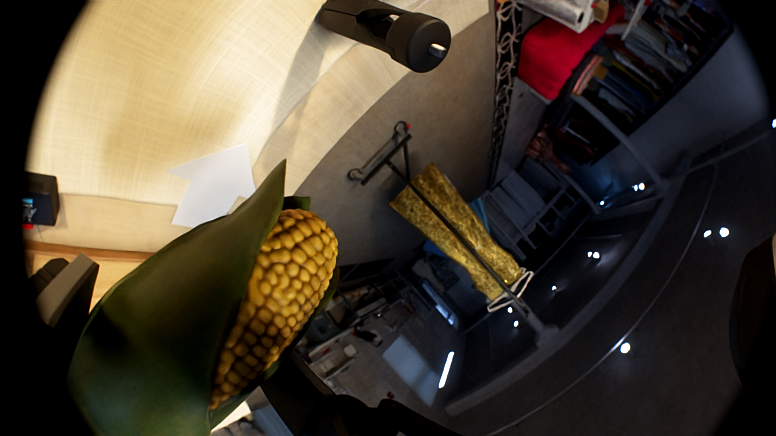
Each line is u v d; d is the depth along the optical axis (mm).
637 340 1800
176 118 112
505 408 2982
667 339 1277
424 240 6683
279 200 54
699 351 674
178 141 126
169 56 74
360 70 219
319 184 1667
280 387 55
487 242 1725
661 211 2910
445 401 4248
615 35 2433
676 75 1751
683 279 1582
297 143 242
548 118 6039
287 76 168
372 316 5253
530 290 7790
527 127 4898
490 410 3227
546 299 5943
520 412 2596
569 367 2698
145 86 72
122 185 93
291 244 60
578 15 789
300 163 270
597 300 3304
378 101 1410
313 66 178
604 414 1306
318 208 1894
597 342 2601
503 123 3453
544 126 6558
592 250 5630
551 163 7478
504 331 6465
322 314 3315
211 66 108
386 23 114
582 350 2783
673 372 859
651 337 1579
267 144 211
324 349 2794
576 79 1698
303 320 61
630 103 3418
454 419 3686
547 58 1621
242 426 1199
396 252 5356
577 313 3467
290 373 58
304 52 160
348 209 2278
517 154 6726
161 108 95
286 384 55
